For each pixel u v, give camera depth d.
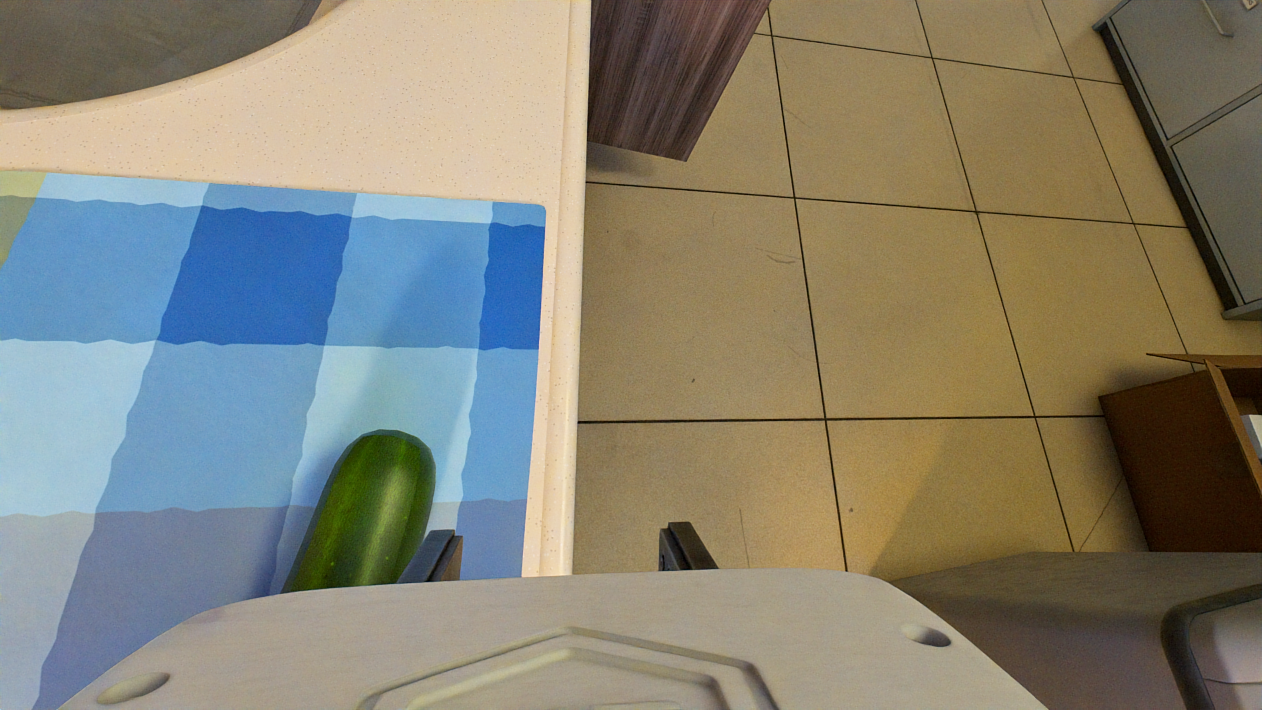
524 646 0.073
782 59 1.668
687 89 1.084
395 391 0.297
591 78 1.081
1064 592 0.795
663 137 1.211
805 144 1.554
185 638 0.075
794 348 1.298
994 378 1.378
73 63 0.466
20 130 0.311
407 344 0.308
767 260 1.378
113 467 0.259
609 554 1.049
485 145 0.369
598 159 1.394
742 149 1.501
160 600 0.244
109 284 0.289
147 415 0.270
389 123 0.361
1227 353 1.569
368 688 0.063
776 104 1.591
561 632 0.076
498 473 0.292
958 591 0.915
